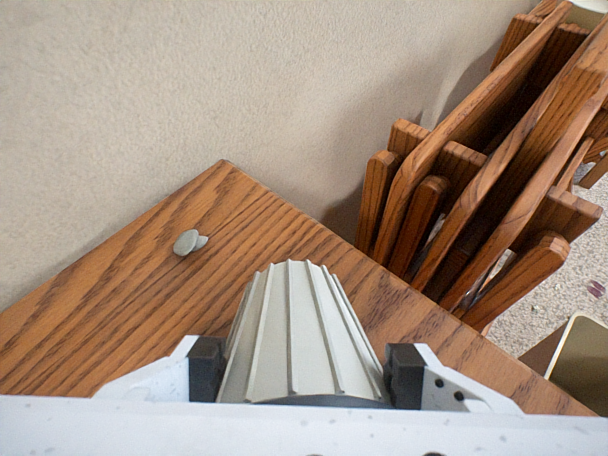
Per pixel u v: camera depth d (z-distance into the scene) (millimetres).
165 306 199
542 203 290
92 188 226
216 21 229
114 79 200
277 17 267
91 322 196
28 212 203
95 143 211
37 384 177
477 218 387
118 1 180
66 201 217
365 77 423
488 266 294
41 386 176
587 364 748
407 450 60
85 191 223
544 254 272
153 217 242
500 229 265
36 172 195
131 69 204
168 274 212
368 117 493
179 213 243
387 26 398
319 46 324
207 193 253
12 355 187
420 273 376
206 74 246
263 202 244
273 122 333
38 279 232
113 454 57
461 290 343
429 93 640
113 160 227
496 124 545
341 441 62
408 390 105
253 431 63
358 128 487
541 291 1009
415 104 614
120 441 60
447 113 819
